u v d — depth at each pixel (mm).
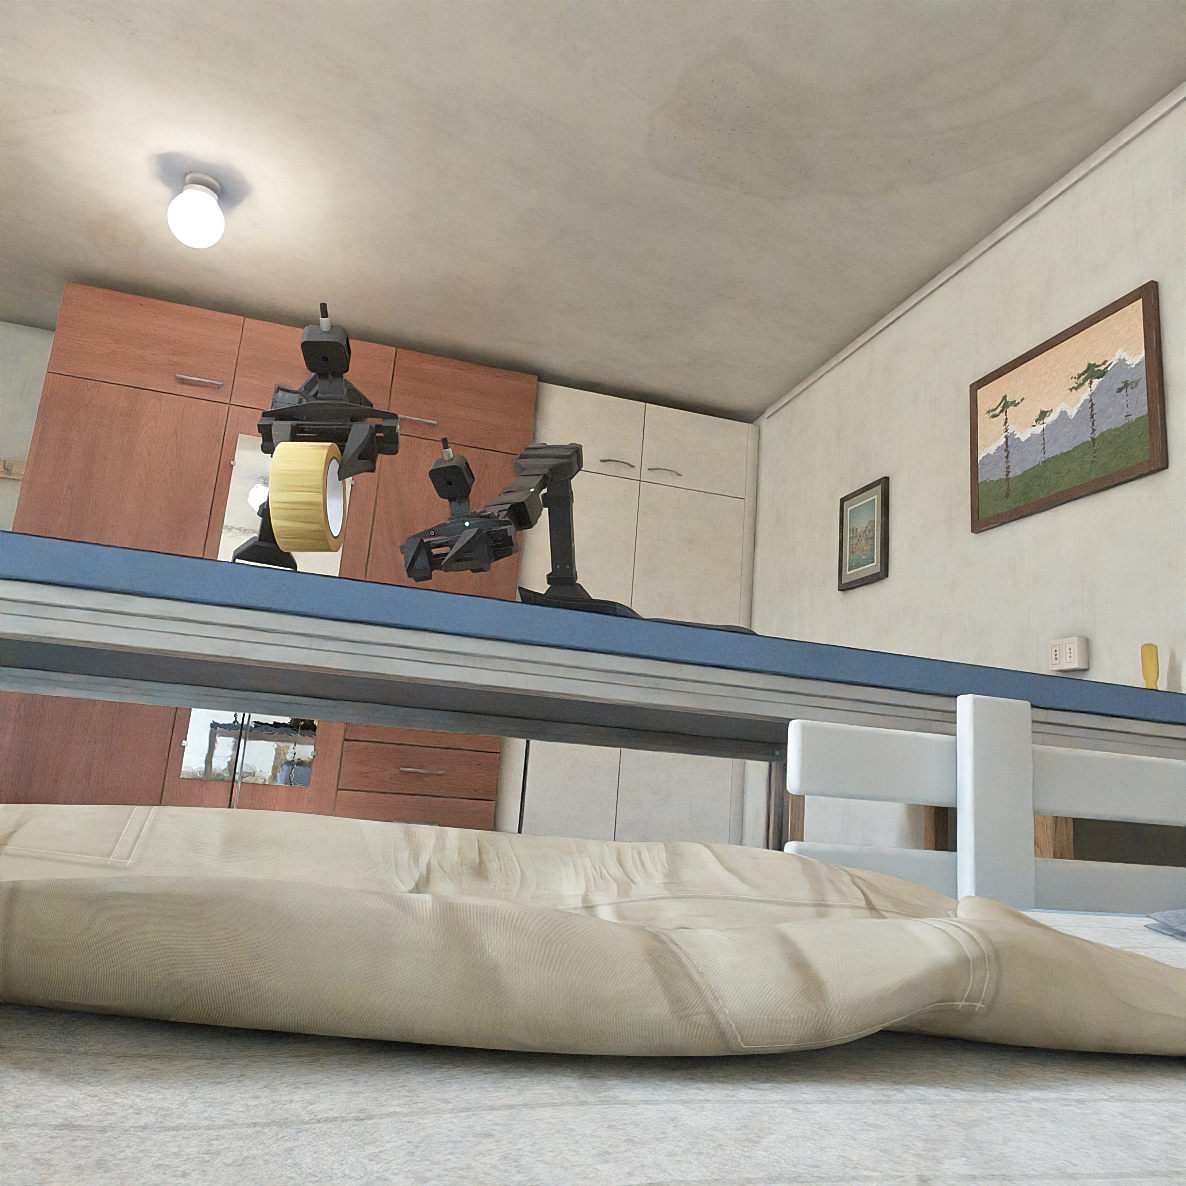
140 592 626
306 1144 160
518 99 2286
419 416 3584
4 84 2383
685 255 2899
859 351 3325
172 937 200
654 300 3185
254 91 2334
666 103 2259
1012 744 698
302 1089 186
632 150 2437
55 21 2159
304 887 214
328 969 204
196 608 643
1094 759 739
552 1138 172
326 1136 164
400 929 212
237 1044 211
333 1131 167
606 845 422
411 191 2689
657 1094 201
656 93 2229
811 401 3636
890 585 2936
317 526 857
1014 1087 228
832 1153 176
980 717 694
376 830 393
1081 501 2206
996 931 258
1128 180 2199
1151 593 1980
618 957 224
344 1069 200
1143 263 2121
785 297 3097
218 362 3398
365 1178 149
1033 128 2242
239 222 2920
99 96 2399
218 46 2194
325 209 2813
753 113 2268
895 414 3041
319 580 663
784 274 2960
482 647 702
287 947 204
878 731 688
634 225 2765
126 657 1124
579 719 1603
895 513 2963
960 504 2649
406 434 3556
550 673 724
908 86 2143
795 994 226
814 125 2292
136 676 1441
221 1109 172
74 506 3169
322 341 952
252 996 202
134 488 3236
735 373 3692
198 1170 147
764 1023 219
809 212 2635
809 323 3254
